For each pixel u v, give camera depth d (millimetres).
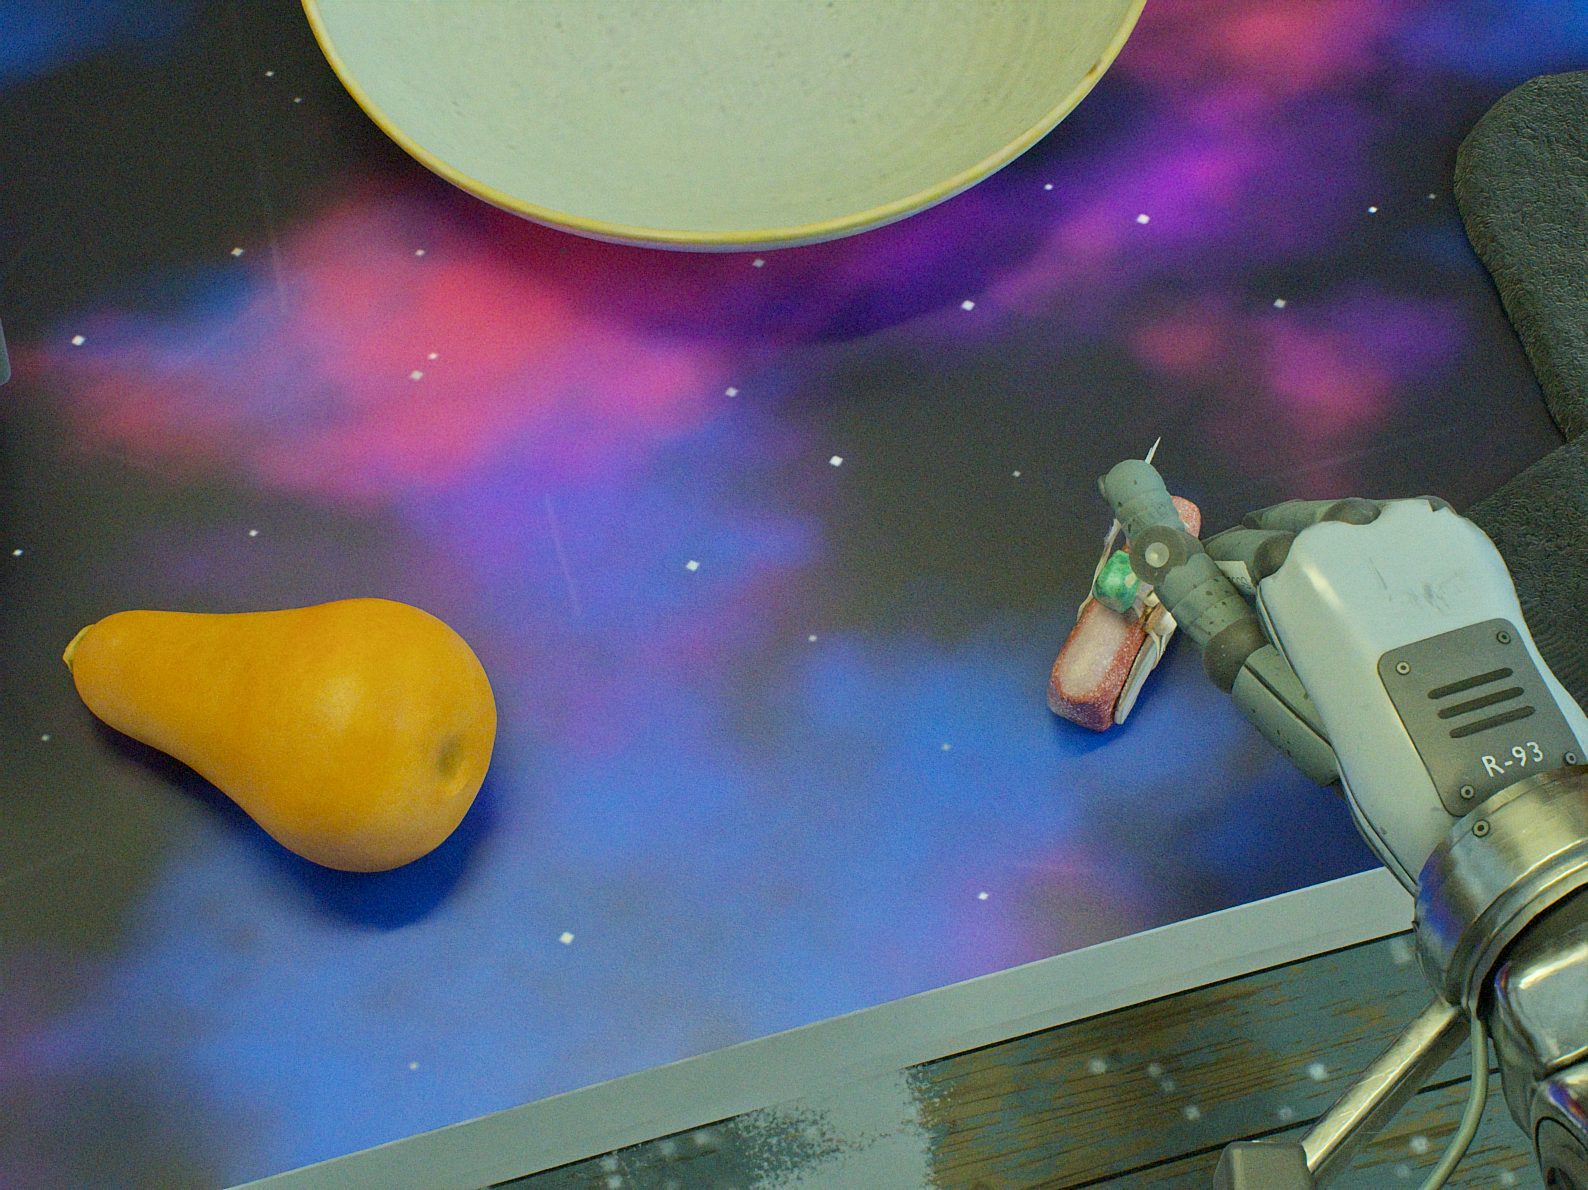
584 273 927
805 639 860
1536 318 898
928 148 931
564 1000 807
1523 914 655
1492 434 888
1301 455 887
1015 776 836
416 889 824
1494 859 659
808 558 874
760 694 852
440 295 925
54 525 887
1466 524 715
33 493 892
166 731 818
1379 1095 670
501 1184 1584
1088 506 880
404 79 934
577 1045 800
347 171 950
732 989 807
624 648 860
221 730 797
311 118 960
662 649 860
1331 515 715
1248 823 827
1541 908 653
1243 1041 1612
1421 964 680
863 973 808
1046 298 918
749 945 813
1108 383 901
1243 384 900
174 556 880
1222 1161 666
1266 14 970
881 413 898
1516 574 849
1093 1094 1599
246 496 890
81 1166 788
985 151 910
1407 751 686
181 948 818
